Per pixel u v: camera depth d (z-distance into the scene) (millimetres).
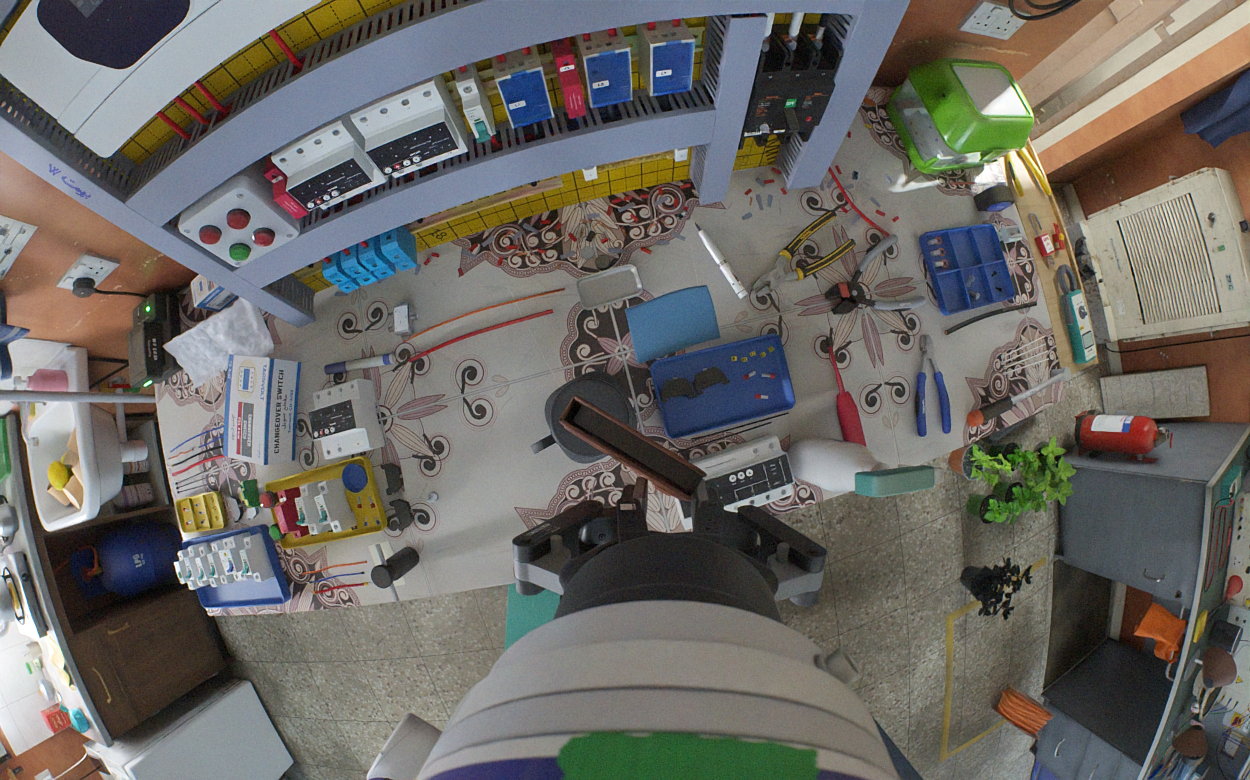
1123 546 992
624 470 672
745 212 677
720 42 379
